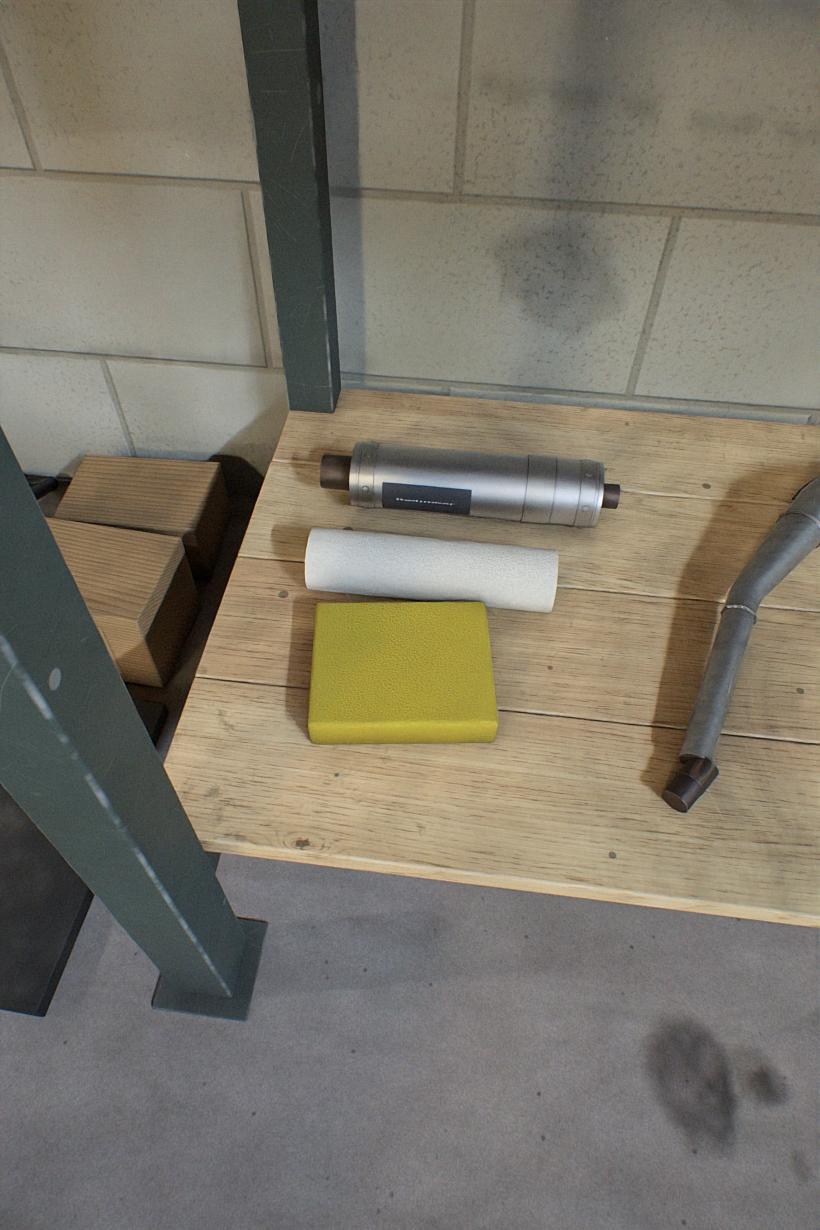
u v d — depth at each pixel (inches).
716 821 21.57
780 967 26.60
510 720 23.58
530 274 30.20
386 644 23.89
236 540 39.29
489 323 31.99
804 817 21.66
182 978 24.39
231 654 25.10
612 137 26.23
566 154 26.80
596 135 26.24
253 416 37.18
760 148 25.94
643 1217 22.32
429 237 29.58
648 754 22.88
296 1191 22.65
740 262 28.87
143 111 27.41
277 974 26.37
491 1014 25.63
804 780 22.37
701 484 30.38
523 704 23.96
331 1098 24.11
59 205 30.40
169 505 35.75
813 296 29.50
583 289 30.40
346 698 22.65
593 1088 24.32
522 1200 22.55
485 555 25.08
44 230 31.27
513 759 22.75
